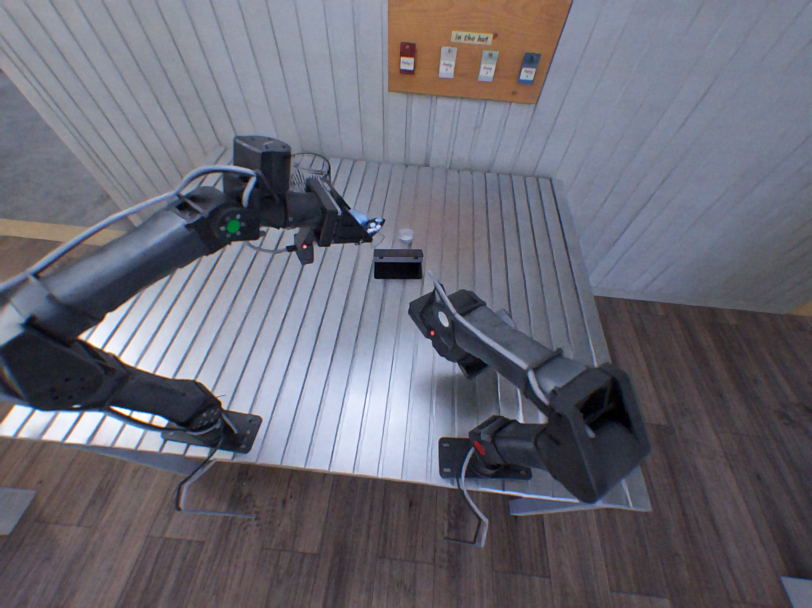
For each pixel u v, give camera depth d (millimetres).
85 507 1264
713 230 1495
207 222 414
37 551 1188
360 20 992
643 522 1314
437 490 1343
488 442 547
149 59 1135
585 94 1097
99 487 1302
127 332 821
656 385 1640
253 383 763
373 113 1209
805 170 1240
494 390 778
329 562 1201
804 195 1321
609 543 1271
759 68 1002
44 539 1208
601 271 1778
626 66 1025
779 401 1622
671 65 1014
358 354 814
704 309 1915
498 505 1323
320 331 859
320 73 1118
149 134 1365
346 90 1154
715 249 1584
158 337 817
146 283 395
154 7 1016
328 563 1200
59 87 1244
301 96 1184
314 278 940
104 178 1566
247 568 1183
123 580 1153
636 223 1501
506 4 920
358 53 1067
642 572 1226
